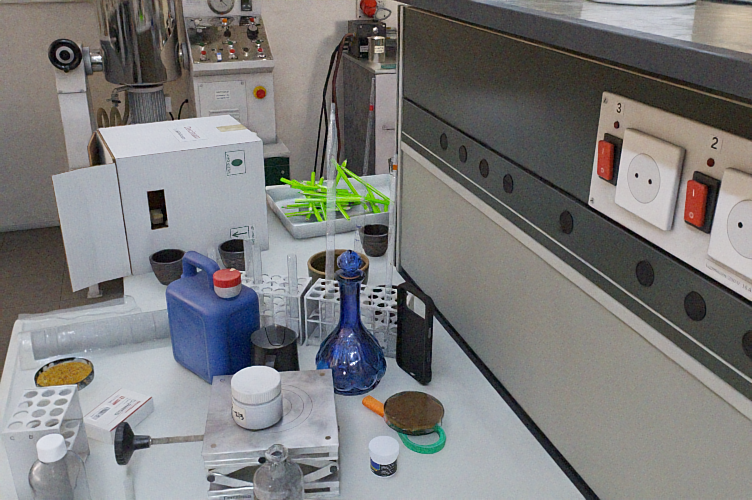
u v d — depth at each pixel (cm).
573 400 94.9
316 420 95.0
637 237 78.0
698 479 73.9
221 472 91.5
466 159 115.9
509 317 109.3
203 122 168.2
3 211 401.1
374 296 135.8
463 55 112.3
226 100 332.7
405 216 147.6
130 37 311.0
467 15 87.6
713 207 65.6
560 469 99.0
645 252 76.8
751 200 60.5
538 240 97.7
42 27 372.4
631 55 60.1
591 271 86.8
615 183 78.7
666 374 76.5
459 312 127.3
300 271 154.8
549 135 91.8
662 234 73.0
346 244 167.9
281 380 103.3
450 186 122.9
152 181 147.2
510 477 97.5
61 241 392.6
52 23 373.2
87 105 308.2
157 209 171.5
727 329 67.1
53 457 82.8
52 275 354.9
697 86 68.3
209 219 155.7
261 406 91.8
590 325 88.9
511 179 102.4
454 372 120.3
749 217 61.0
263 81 335.0
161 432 105.9
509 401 113.2
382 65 370.0
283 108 428.8
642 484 83.0
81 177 139.3
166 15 316.6
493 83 104.2
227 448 89.9
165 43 319.4
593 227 85.2
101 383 117.1
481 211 113.9
